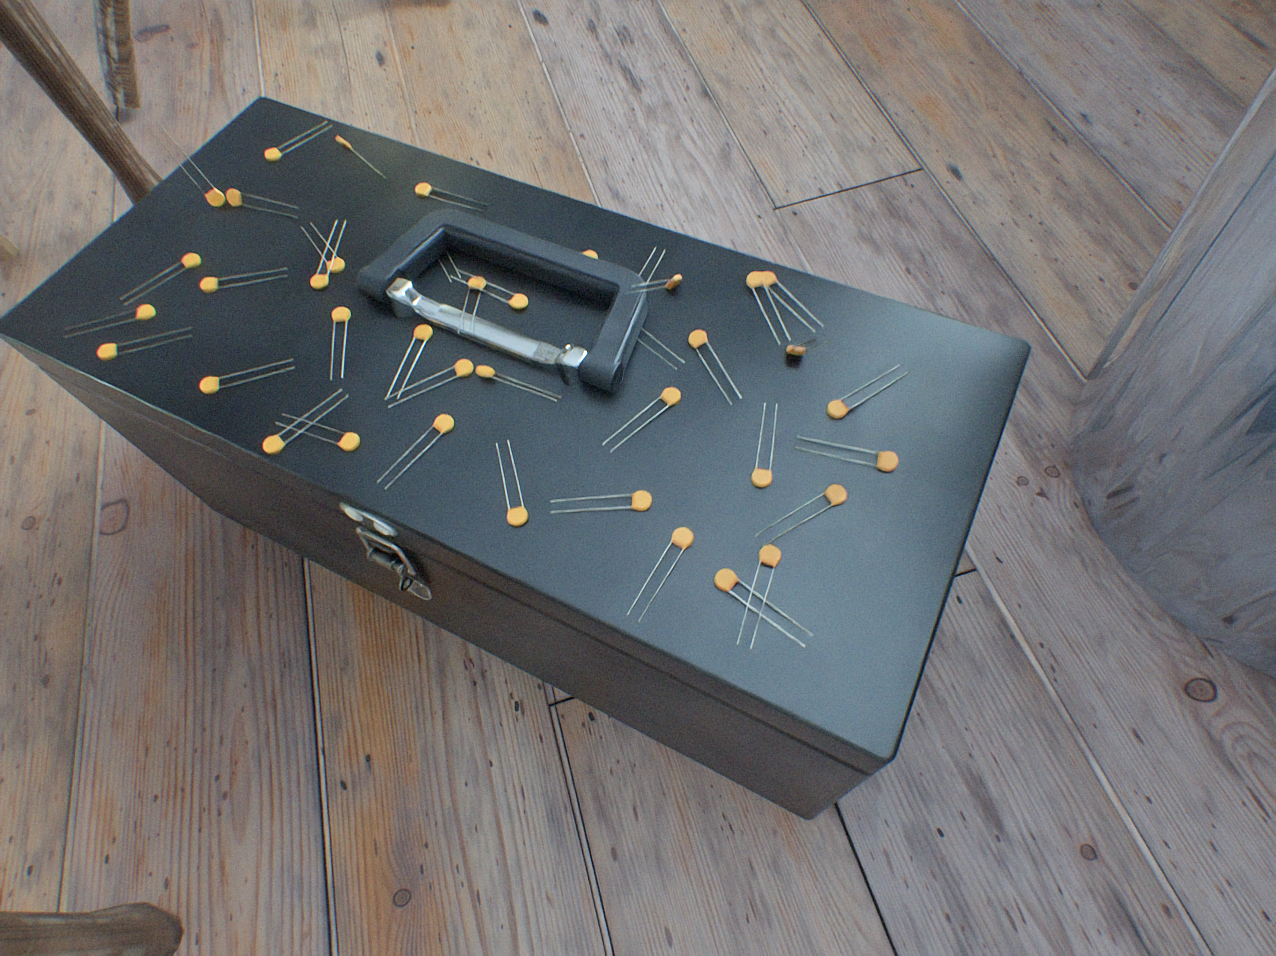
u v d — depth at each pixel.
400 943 0.461
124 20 0.818
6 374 0.699
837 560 0.329
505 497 0.353
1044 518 0.573
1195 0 0.870
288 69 0.909
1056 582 0.549
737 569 0.329
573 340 0.397
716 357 0.382
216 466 0.445
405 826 0.492
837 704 0.299
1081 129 0.781
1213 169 0.433
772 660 0.309
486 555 0.339
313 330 0.410
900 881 0.462
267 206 0.461
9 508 0.628
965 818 0.477
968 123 0.796
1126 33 0.851
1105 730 0.498
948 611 0.542
